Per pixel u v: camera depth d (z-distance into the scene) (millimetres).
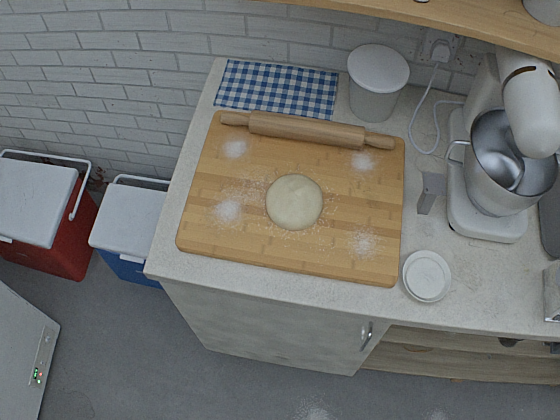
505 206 835
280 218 937
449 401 1642
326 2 727
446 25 712
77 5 1092
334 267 914
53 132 1673
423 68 1119
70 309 1792
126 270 1732
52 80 1390
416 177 1038
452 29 716
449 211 961
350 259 922
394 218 966
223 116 1039
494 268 934
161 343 1744
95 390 1639
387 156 1039
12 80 1410
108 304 1811
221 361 1719
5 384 1312
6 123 1666
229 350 1545
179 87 1350
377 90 985
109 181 1946
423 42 1032
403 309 895
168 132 1561
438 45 979
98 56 1268
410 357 1614
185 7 1077
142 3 1076
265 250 930
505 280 921
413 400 1649
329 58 1158
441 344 1238
